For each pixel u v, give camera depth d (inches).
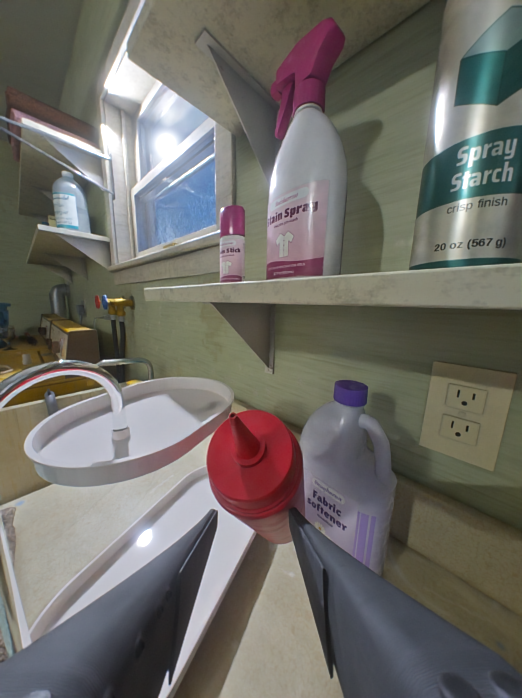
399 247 11.35
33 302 80.16
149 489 15.42
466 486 10.69
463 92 5.41
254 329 16.38
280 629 8.92
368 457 10.09
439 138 5.96
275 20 10.20
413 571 10.98
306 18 10.10
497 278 3.81
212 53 11.34
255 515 4.21
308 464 10.54
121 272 38.80
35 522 12.94
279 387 17.99
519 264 3.64
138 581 2.07
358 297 5.40
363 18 10.05
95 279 53.31
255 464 4.22
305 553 3.09
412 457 12.11
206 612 8.92
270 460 4.28
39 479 32.03
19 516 13.27
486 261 5.56
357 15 9.95
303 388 16.41
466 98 5.38
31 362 40.47
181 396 10.90
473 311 9.79
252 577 10.60
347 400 9.37
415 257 6.80
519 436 9.31
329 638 2.19
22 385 5.15
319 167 8.59
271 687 7.56
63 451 6.78
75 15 38.75
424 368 11.26
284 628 8.95
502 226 5.38
